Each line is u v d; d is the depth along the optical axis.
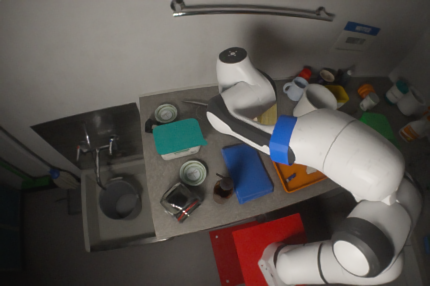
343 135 0.279
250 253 0.825
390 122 1.054
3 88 0.543
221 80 0.511
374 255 0.213
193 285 1.307
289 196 0.765
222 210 0.711
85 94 0.767
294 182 0.792
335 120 0.299
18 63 0.501
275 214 1.632
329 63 1.032
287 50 0.882
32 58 0.517
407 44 0.981
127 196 1.475
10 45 0.432
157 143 0.696
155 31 0.633
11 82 0.544
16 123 0.723
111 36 0.589
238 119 0.413
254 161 0.789
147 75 0.802
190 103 0.890
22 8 0.363
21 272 1.061
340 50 0.945
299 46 0.872
